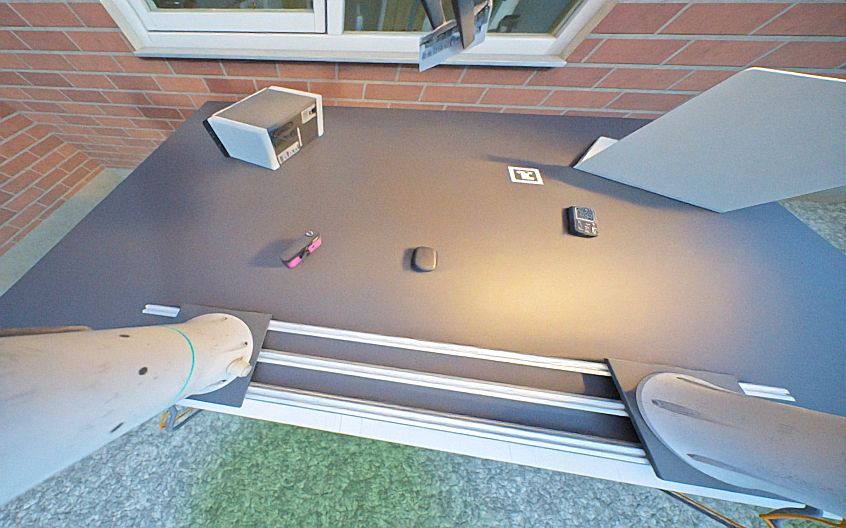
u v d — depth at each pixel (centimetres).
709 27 50.1
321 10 59.2
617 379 28.1
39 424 9.4
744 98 32.7
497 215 46.7
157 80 80.0
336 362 30.3
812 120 31.1
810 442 17.9
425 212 47.6
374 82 71.0
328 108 73.9
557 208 47.4
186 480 83.5
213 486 82.5
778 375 30.0
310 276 39.7
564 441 25.4
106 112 98.1
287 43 66.8
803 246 41.1
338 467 84.6
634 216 45.8
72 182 129.5
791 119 32.0
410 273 39.6
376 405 27.9
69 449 10.8
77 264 42.1
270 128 46.5
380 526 76.3
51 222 123.8
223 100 84.6
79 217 136.1
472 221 45.9
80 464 86.6
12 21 67.1
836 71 54.6
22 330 13.1
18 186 109.1
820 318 34.0
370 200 49.9
